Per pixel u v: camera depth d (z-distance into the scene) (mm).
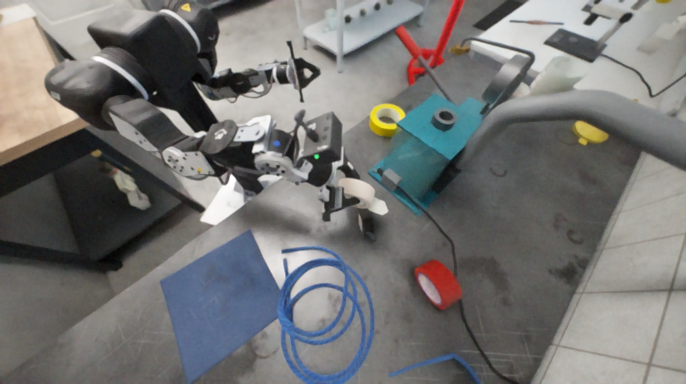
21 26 1080
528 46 986
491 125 366
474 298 488
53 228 1258
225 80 693
